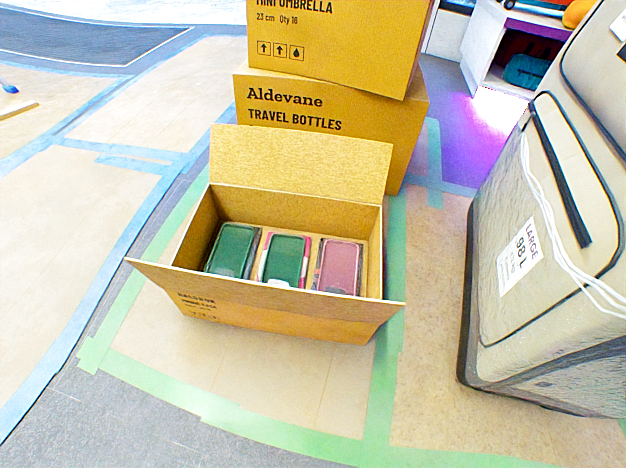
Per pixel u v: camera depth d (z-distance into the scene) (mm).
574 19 907
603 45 302
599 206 255
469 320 536
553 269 297
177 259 526
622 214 233
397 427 481
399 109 623
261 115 695
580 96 334
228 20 1901
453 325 611
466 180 914
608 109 270
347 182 614
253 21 542
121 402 457
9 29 1627
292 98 647
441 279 680
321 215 672
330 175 610
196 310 543
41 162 830
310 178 616
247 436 454
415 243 738
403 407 504
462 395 519
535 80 1174
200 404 478
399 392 522
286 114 684
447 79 1443
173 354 528
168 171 828
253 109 684
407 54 499
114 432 426
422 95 612
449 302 645
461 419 491
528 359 329
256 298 420
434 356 568
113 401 456
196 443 436
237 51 1454
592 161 285
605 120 277
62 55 1423
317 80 607
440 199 843
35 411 429
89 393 457
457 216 809
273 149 595
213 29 1744
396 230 758
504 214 462
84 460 397
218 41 1568
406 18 448
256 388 509
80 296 569
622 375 288
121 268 627
